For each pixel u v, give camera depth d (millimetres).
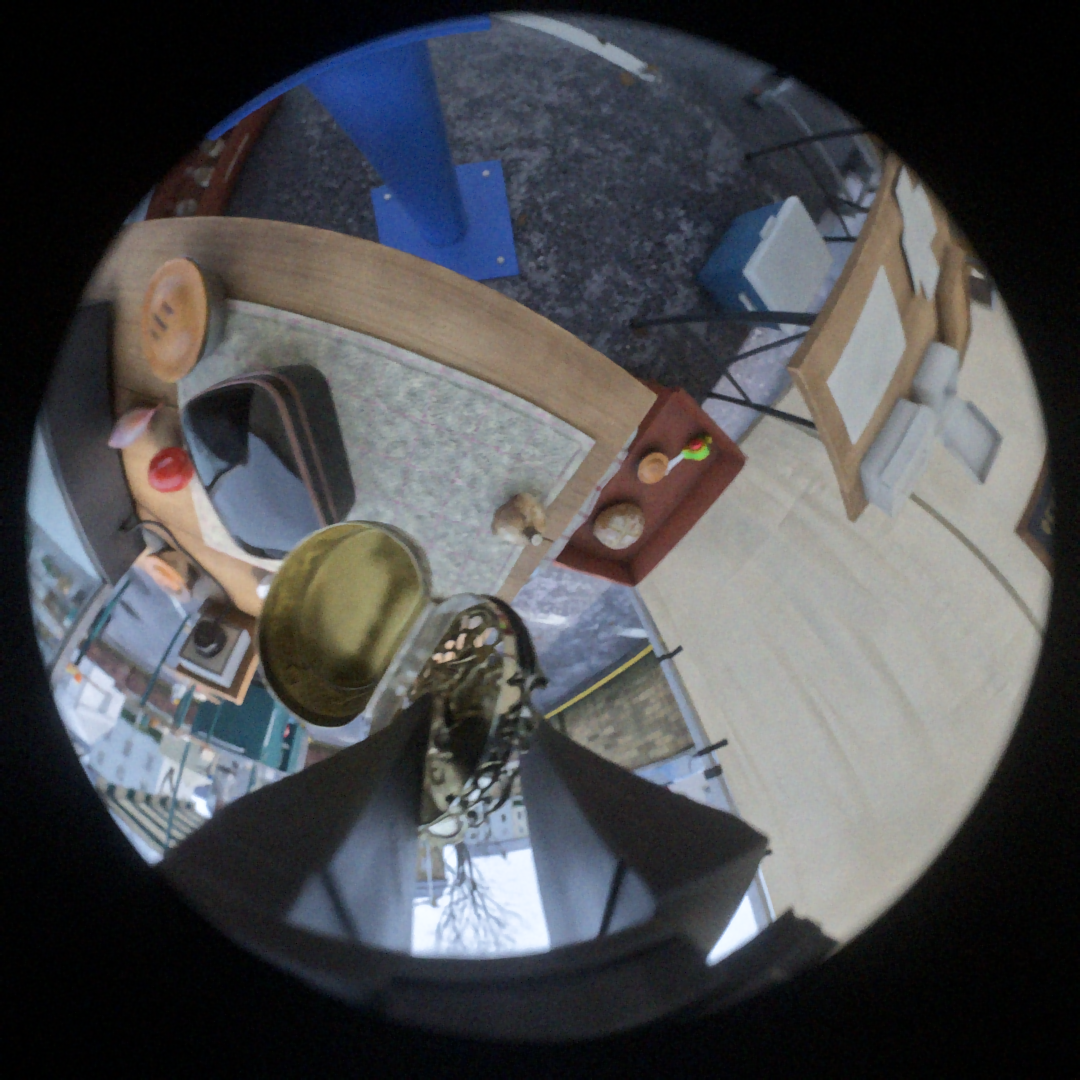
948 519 258
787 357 868
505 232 551
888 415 277
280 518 163
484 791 54
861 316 173
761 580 755
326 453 179
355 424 203
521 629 78
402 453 228
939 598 251
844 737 359
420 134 131
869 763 264
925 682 223
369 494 246
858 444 310
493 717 66
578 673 2400
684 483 897
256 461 133
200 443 112
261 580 290
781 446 777
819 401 254
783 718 532
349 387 184
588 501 378
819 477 634
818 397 250
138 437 109
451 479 253
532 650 73
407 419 211
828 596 540
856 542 496
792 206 299
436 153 185
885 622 372
